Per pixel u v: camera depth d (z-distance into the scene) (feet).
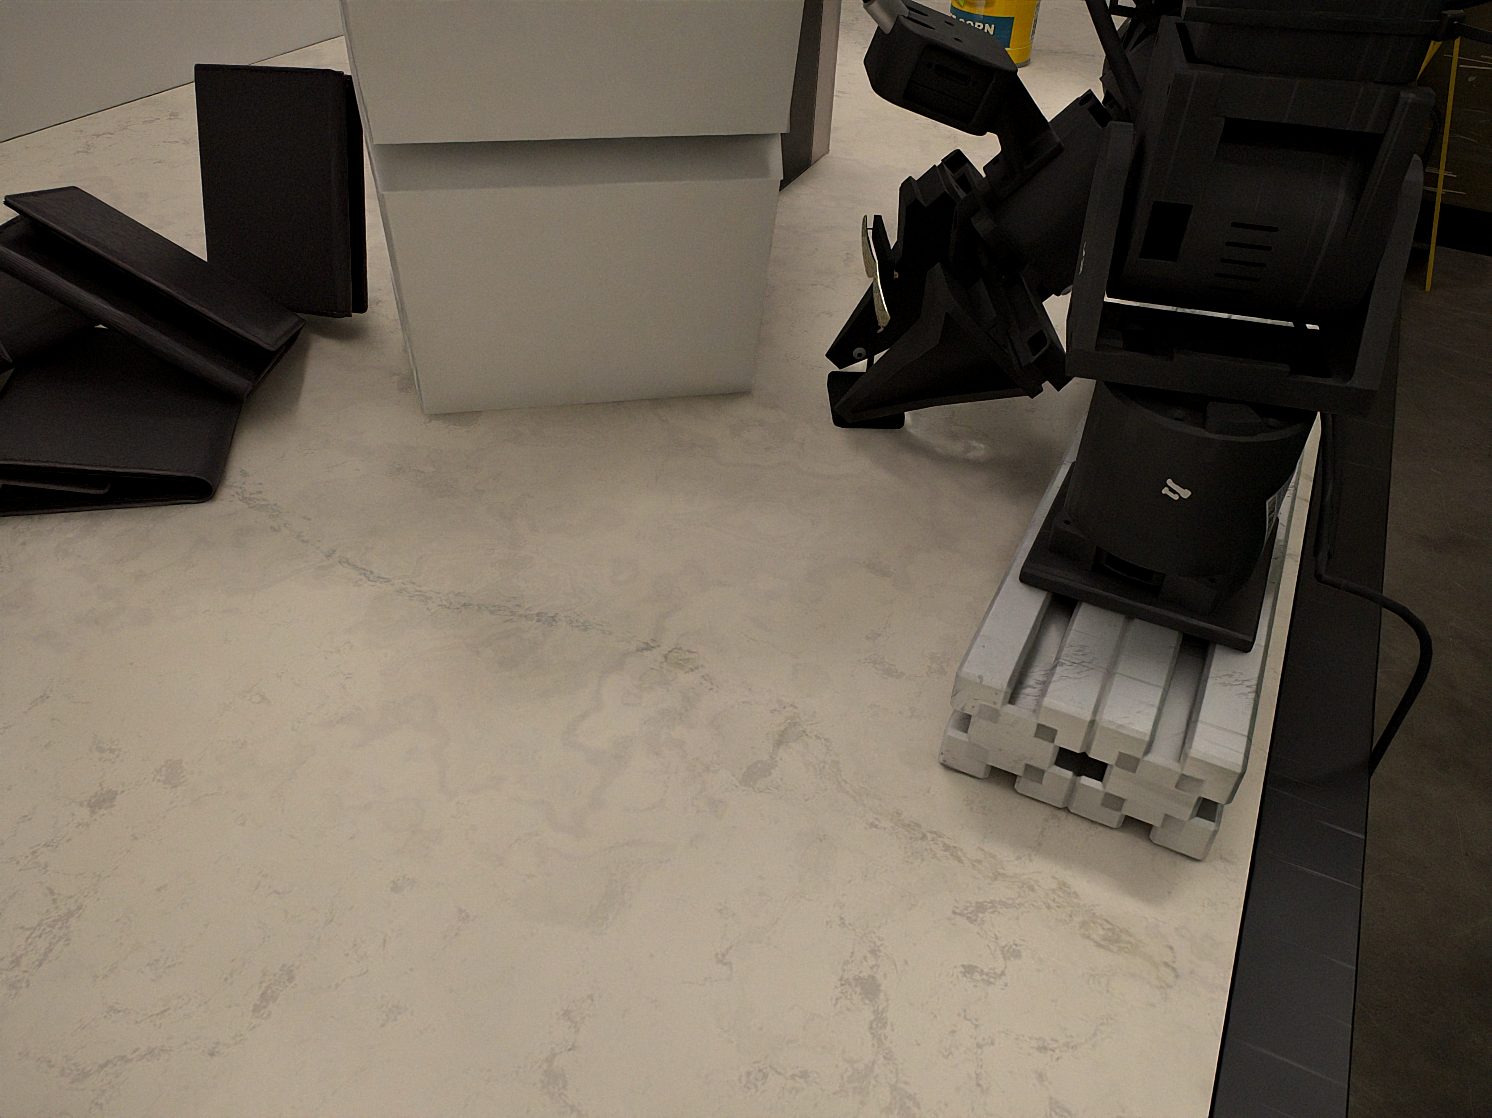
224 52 2.818
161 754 1.120
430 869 1.029
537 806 1.089
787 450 1.595
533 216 1.395
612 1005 0.933
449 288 1.458
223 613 1.284
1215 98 0.911
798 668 1.253
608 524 1.444
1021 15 3.067
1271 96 0.905
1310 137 0.950
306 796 1.087
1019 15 3.064
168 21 2.658
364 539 1.399
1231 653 1.103
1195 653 1.135
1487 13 9.003
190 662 1.221
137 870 1.015
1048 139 1.427
